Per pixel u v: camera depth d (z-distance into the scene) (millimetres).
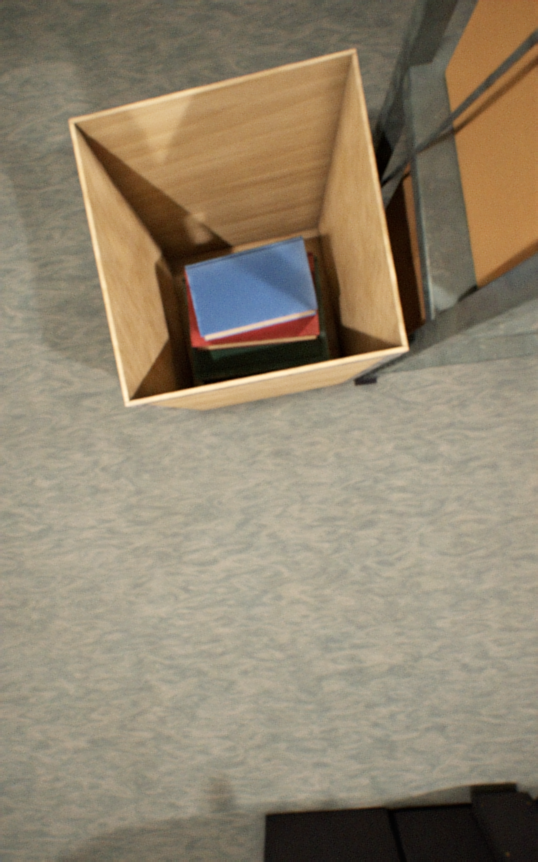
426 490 1021
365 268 640
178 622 1073
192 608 1069
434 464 1017
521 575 1017
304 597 1051
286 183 779
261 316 703
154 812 1100
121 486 1065
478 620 1028
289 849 986
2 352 1066
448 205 511
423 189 512
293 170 742
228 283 703
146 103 536
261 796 1081
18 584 1093
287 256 696
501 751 1040
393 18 975
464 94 470
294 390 927
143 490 1062
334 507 1036
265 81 535
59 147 1034
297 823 1047
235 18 995
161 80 1012
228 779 1084
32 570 1089
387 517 1030
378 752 1058
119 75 1017
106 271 562
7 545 1089
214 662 1072
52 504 1077
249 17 994
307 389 987
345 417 1024
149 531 1066
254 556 1053
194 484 1053
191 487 1054
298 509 1041
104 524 1072
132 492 1064
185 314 1023
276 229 960
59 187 1038
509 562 1018
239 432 1041
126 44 1013
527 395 997
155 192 728
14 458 1077
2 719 1113
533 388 996
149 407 636
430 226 513
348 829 1017
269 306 701
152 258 839
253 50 997
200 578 1064
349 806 1069
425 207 512
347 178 647
